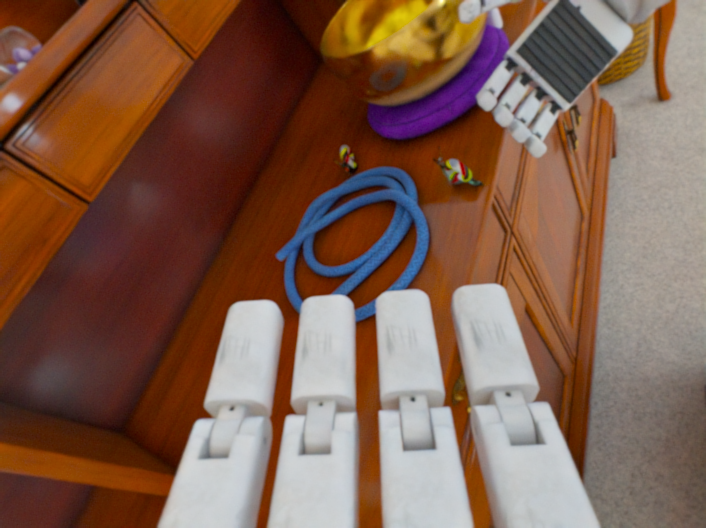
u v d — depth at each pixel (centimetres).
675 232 99.7
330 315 9.9
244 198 71.0
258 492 7.9
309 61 83.7
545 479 6.7
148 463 42.1
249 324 10.0
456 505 6.6
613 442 85.0
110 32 36.8
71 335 50.5
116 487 36.5
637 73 131.7
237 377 9.0
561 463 6.9
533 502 6.5
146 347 57.7
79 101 34.9
